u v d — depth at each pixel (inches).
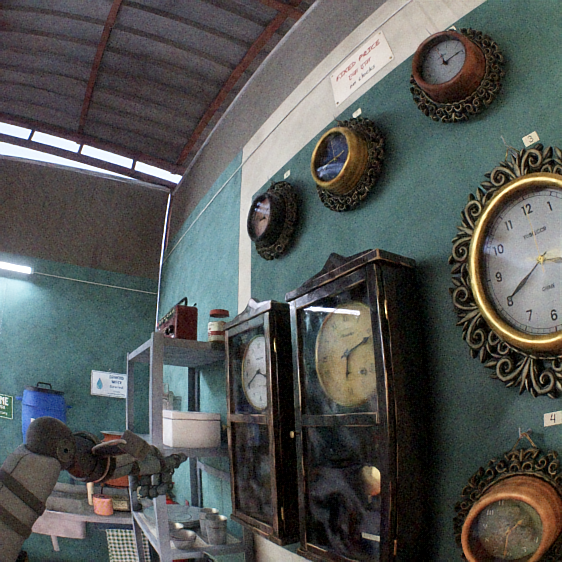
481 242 17.05
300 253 37.60
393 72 28.62
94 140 93.99
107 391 77.91
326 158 32.25
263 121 55.67
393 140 28.03
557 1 12.44
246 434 36.41
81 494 63.89
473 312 18.74
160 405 36.38
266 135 51.26
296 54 50.13
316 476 25.23
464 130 21.71
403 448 18.91
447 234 22.53
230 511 42.72
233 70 75.97
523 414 15.51
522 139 17.50
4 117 77.04
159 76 76.97
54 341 74.50
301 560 28.64
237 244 53.10
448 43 20.27
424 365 21.90
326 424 23.30
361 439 24.99
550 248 13.83
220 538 35.33
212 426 40.56
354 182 29.55
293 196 38.19
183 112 91.10
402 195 26.58
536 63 15.76
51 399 60.42
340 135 30.76
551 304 13.56
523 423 15.34
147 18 59.76
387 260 22.08
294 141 43.65
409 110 26.63
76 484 65.66
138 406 81.63
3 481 8.53
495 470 14.96
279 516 26.21
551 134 15.55
